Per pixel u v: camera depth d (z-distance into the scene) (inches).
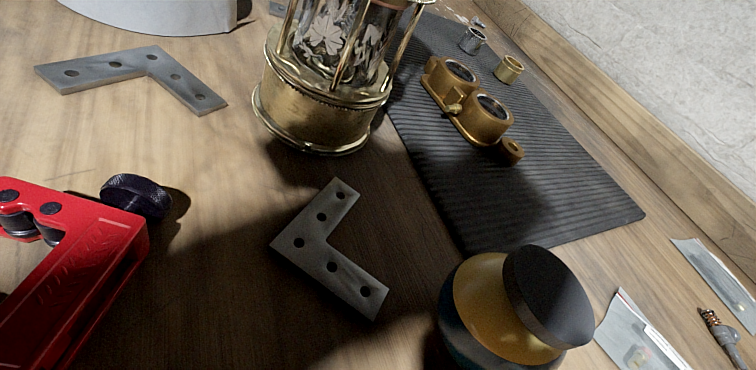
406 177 8.88
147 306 4.56
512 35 25.30
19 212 3.99
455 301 5.27
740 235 15.19
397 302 6.30
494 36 23.75
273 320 5.14
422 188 8.88
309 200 6.96
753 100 15.29
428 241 7.70
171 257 5.09
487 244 8.32
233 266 5.41
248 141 7.27
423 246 7.53
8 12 6.70
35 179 4.96
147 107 6.69
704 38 16.68
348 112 7.26
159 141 6.30
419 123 10.74
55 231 4.10
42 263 3.65
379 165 8.71
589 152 16.59
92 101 6.23
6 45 6.20
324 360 5.09
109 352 4.09
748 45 15.40
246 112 7.83
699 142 16.90
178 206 5.65
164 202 4.92
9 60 6.03
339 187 7.35
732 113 15.88
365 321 5.78
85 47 6.98
